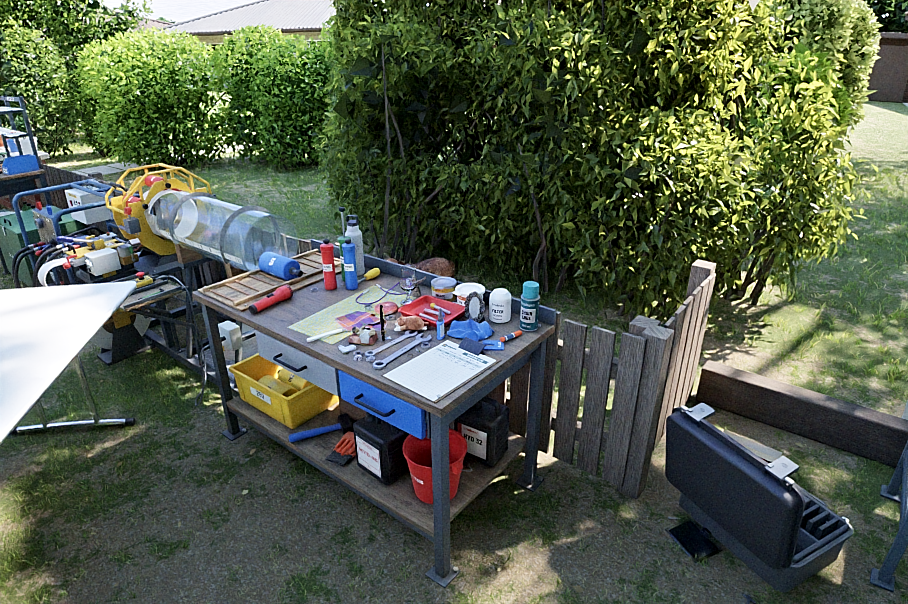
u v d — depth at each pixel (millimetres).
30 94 8802
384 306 2133
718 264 3398
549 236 3760
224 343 2819
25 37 8575
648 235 3746
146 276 2920
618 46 3447
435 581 1903
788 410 2584
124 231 3245
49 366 1830
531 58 3189
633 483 2229
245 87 8146
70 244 2990
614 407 2145
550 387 2305
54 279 3916
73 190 3985
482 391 1875
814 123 3178
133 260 3021
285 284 2264
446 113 4260
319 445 2270
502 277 4413
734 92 3270
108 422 2674
